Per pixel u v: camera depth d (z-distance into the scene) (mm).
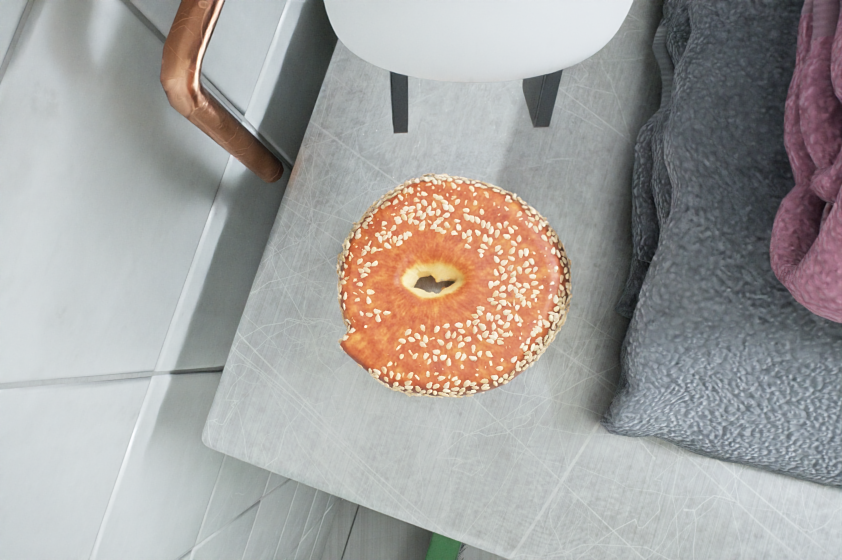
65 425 252
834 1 165
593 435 236
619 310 233
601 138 252
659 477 231
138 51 227
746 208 187
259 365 256
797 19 195
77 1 192
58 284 223
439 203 222
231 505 510
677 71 205
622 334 240
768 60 195
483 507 238
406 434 245
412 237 222
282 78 358
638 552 229
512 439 240
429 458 243
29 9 177
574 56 130
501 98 260
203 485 431
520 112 258
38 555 259
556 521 234
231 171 331
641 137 230
